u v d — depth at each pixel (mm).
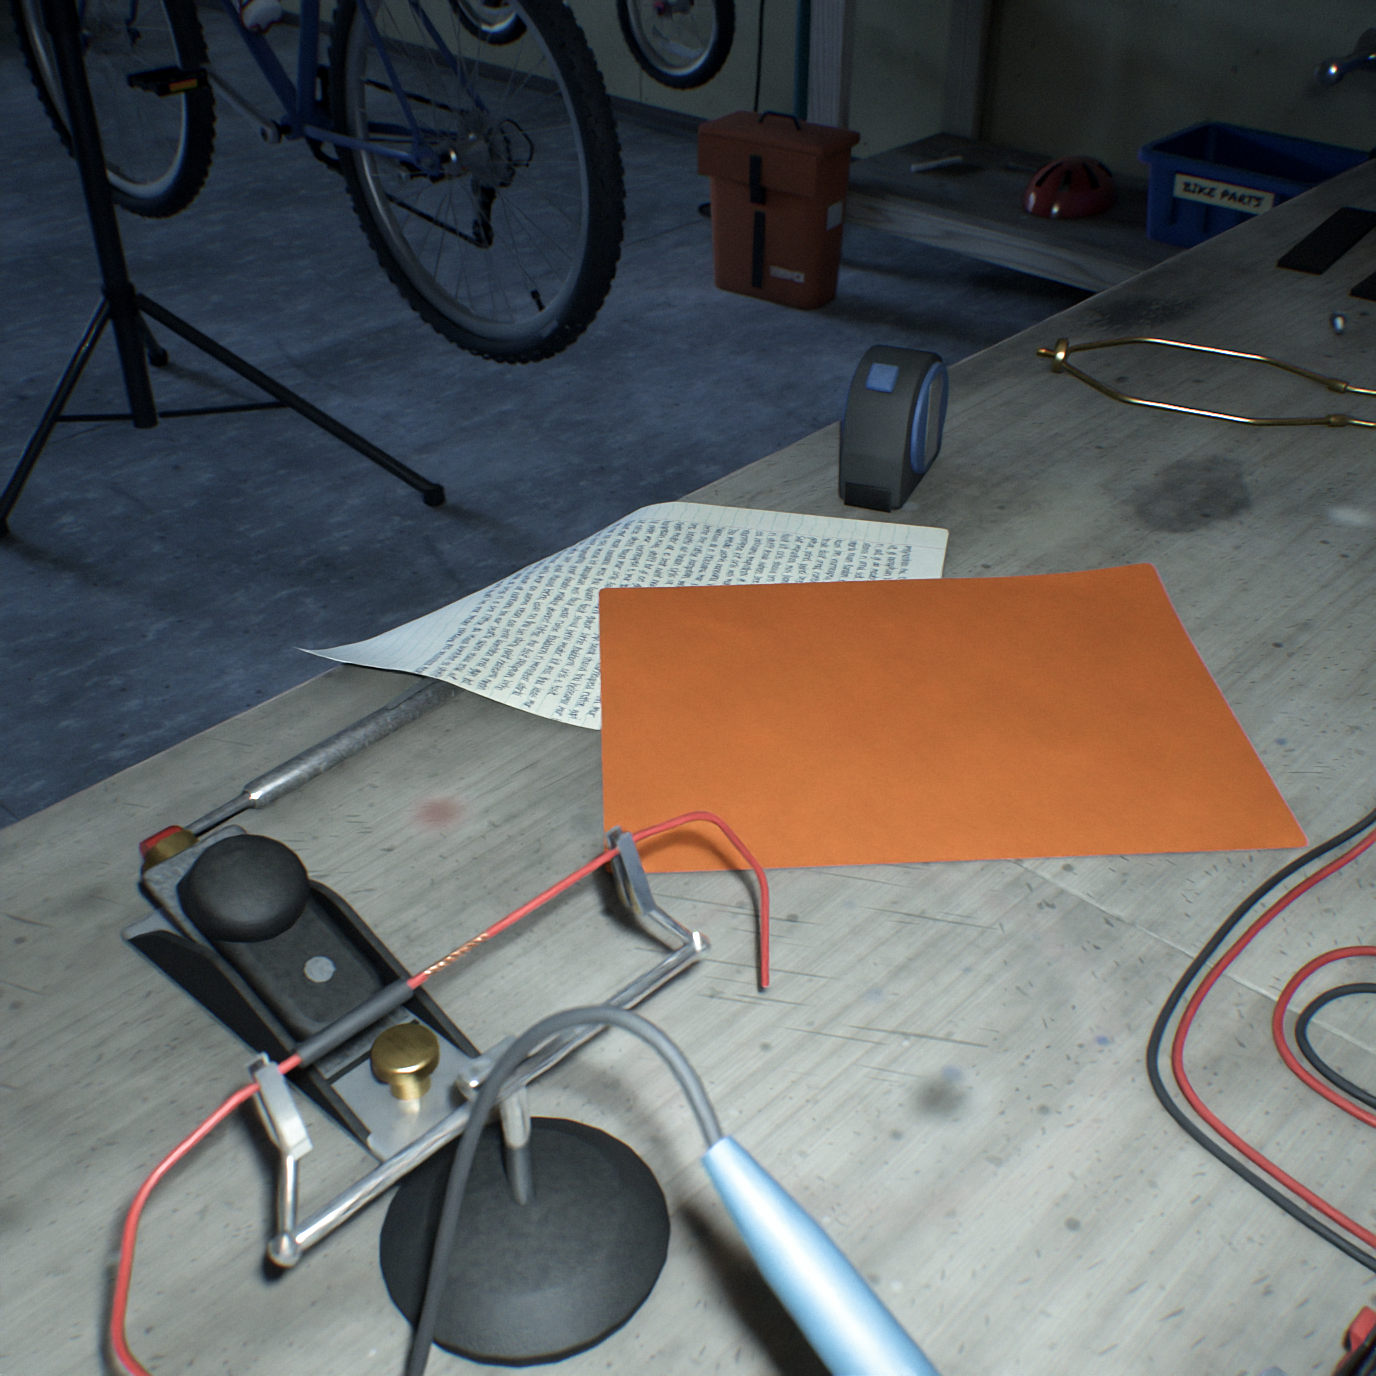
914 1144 521
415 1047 521
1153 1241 491
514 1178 469
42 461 2948
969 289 3659
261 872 549
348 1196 416
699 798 668
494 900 618
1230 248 1221
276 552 2671
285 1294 476
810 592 803
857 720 712
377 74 5263
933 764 686
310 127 2695
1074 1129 526
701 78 4150
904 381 850
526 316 3530
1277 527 861
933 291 3649
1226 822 654
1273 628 778
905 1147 520
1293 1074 546
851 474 873
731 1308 472
